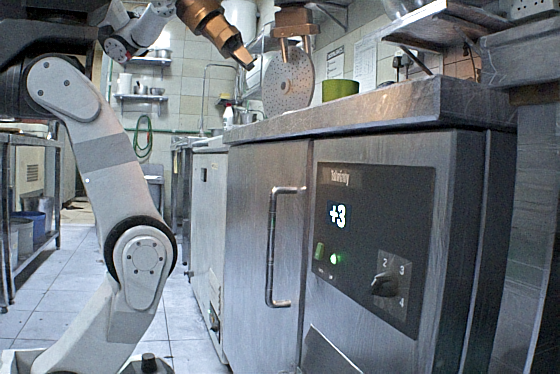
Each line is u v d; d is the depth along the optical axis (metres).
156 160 4.264
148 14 0.907
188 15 0.824
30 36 0.603
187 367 1.421
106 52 1.013
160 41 4.162
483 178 0.362
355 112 0.463
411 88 0.361
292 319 0.699
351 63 1.931
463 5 0.908
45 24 0.613
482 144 0.354
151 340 1.618
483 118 0.346
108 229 0.718
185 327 1.791
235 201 1.156
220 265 1.421
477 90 0.341
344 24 1.999
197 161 2.116
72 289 2.126
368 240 0.473
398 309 0.407
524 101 0.255
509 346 0.262
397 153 0.426
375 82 1.713
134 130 4.134
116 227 0.712
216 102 4.239
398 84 0.384
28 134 2.086
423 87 0.343
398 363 0.404
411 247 0.393
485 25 1.010
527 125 0.258
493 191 0.363
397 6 1.140
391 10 1.171
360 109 0.452
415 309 0.380
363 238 0.484
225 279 1.280
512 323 0.262
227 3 3.481
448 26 1.066
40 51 0.714
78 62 0.678
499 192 0.366
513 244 0.269
